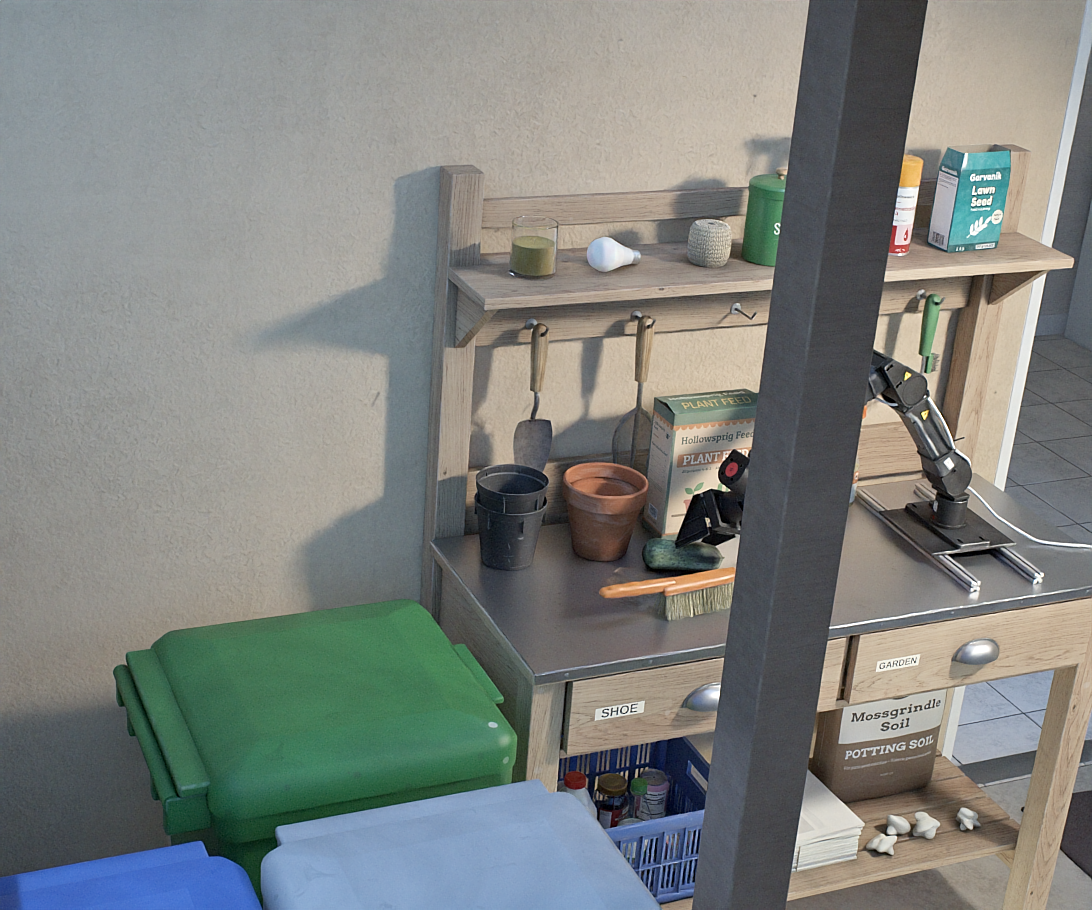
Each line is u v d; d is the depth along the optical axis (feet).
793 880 11.176
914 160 10.427
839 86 5.948
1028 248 10.965
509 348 10.442
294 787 8.222
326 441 10.216
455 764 8.538
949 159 10.618
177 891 7.311
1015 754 14.159
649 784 11.324
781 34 10.299
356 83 9.408
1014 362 12.050
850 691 10.148
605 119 10.075
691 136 10.341
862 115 6.001
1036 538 11.109
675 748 11.506
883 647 10.099
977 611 10.253
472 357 10.116
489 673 10.041
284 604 10.553
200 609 10.342
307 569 10.517
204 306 9.584
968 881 12.573
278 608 10.548
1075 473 19.572
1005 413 12.209
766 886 7.375
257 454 10.075
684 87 10.191
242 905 7.310
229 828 8.203
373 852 7.644
